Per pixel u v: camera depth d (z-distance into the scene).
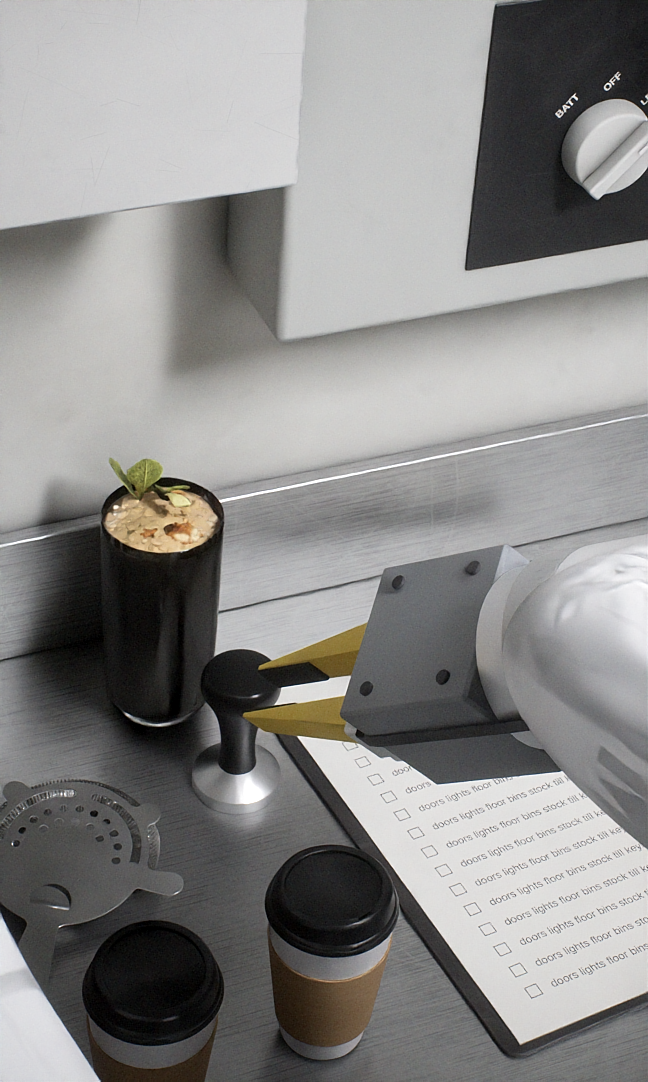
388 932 1.136
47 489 1.365
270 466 1.424
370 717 0.906
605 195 1.287
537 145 1.247
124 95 1.053
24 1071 0.591
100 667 1.413
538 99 1.229
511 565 0.899
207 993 1.085
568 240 1.295
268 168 1.107
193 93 1.067
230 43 1.059
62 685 1.398
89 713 1.380
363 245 1.242
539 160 1.253
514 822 1.327
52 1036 0.608
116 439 1.364
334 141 1.195
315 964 1.130
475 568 0.902
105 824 1.310
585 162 1.246
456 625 0.894
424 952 1.251
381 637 0.922
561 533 1.545
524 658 0.792
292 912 1.125
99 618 1.423
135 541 1.290
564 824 1.328
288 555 1.456
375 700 0.903
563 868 1.301
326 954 1.122
